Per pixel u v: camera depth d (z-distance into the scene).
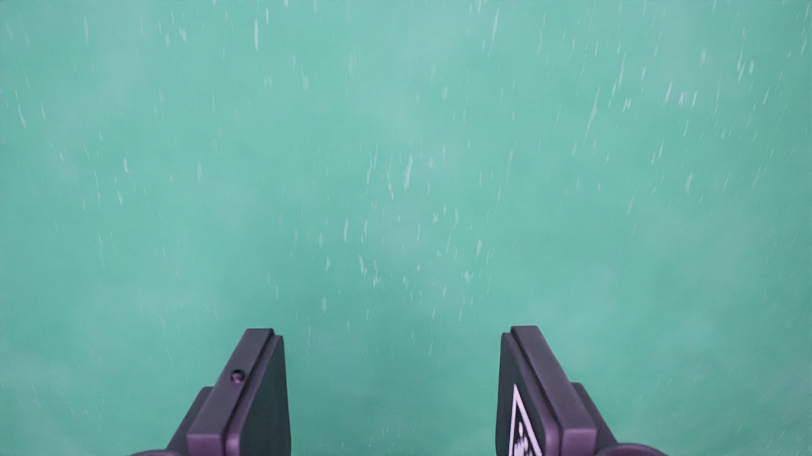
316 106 0.249
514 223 0.285
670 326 0.325
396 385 0.342
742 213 0.286
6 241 0.268
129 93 0.236
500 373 0.118
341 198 0.274
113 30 0.222
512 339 0.112
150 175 0.256
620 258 0.297
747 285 0.314
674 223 0.286
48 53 0.222
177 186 0.261
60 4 0.213
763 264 0.306
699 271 0.304
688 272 0.304
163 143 0.249
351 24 0.231
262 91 0.243
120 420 0.338
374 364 0.333
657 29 0.235
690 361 0.342
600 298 0.311
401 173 0.268
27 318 0.295
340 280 0.299
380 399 0.349
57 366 0.313
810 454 0.419
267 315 0.306
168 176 0.258
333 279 0.299
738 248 0.298
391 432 0.366
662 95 0.250
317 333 0.317
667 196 0.278
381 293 0.305
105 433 0.344
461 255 0.294
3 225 0.263
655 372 0.345
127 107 0.239
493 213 0.282
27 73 0.225
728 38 0.237
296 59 0.237
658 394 0.356
